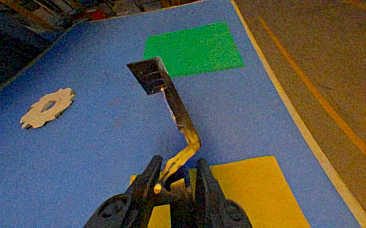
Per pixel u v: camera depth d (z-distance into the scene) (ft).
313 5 5.596
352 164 2.598
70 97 0.925
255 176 0.506
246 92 0.719
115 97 0.876
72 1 4.639
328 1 5.545
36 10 6.073
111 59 1.151
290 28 5.055
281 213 0.449
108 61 1.141
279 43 4.697
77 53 1.304
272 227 0.432
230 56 0.891
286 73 3.920
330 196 0.459
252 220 0.447
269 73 0.773
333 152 2.717
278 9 5.941
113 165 0.626
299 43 4.526
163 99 0.794
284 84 3.719
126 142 0.677
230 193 0.491
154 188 0.217
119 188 0.569
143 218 0.184
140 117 0.749
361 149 2.701
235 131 0.610
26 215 0.594
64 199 0.592
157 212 0.493
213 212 0.181
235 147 0.572
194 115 0.694
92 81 1.017
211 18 1.261
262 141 0.568
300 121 0.597
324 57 4.023
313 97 3.379
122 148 0.663
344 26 4.601
